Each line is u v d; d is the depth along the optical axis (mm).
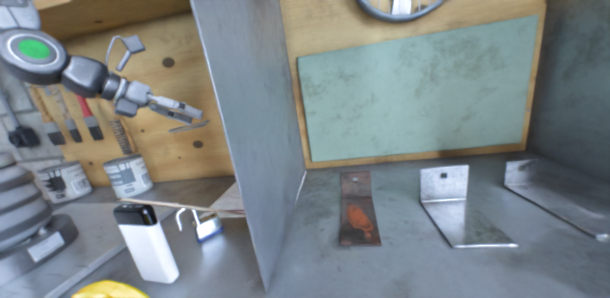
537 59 537
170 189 715
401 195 478
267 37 424
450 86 565
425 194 432
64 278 358
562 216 343
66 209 640
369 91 595
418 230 367
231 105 249
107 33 662
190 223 494
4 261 362
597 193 390
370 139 635
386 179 560
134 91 334
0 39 240
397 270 299
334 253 345
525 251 298
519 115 564
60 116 776
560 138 503
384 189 513
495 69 540
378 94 594
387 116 609
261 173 318
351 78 591
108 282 224
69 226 464
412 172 577
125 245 441
